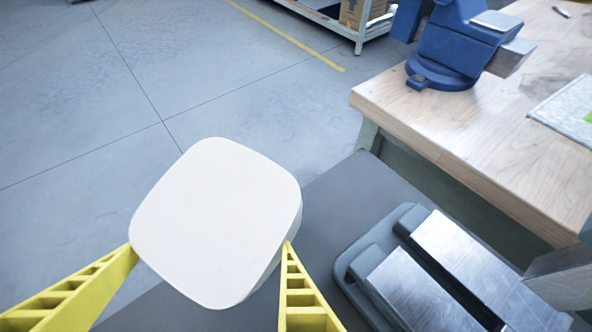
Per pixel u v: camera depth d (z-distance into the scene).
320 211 0.326
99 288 0.127
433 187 0.514
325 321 0.106
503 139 0.375
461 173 0.363
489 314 0.214
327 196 0.340
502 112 0.414
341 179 0.357
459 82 0.439
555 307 0.137
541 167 0.341
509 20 0.379
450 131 0.388
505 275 0.226
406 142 0.419
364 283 0.235
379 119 0.443
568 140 0.372
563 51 0.536
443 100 0.436
